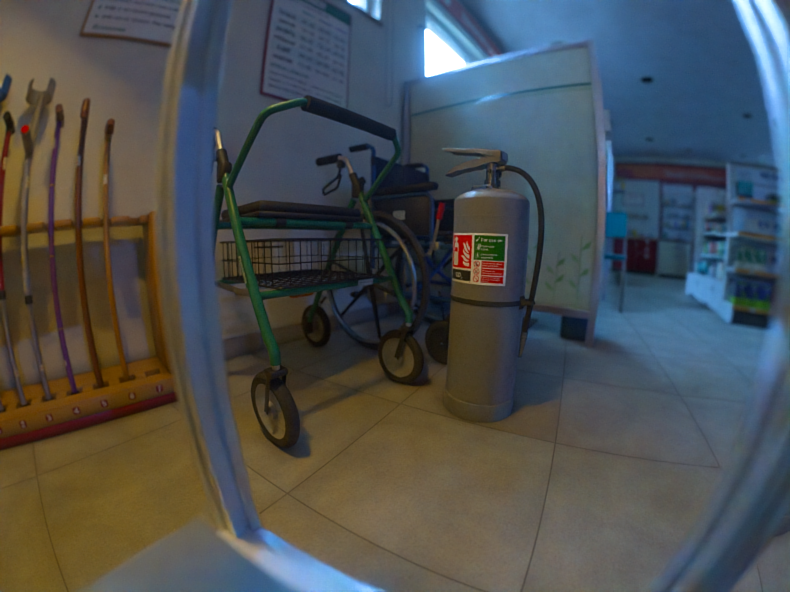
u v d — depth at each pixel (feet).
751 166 5.145
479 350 2.562
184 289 0.771
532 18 7.897
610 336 5.162
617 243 21.311
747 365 3.255
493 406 2.624
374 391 3.277
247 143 1.984
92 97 2.132
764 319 5.079
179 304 0.764
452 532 1.511
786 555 0.532
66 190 2.190
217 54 0.709
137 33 2.225
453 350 2.763
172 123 0.675
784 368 0.270
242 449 2.177
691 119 11.780
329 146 4.905
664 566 0.989
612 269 22.026
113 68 2.200
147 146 2.808
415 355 3.250
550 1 6.807
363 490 1.855
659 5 5.174
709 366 3.442
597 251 4.321
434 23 7.168
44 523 0.945
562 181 4.519
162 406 2.638
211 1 0.621
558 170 4.524
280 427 2.203
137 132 2.672
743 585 0.593
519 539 1.417
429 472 2.036
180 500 1.555
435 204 5.351
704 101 9.514
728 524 0.287
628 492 1.612
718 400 2.505
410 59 6.142
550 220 4.758
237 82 3.468
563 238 4.673
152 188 2.969
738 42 4.630
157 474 1.732
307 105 1.960
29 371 2.026
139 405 2.451
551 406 2.876
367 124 2.400
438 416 2.784
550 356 4.266
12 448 1.376
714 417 2.217
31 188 1.858
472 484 1.899
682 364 3.634
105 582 0.385
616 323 6.101
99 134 2.332
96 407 2.109
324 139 4.800
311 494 1.790
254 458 2.089
